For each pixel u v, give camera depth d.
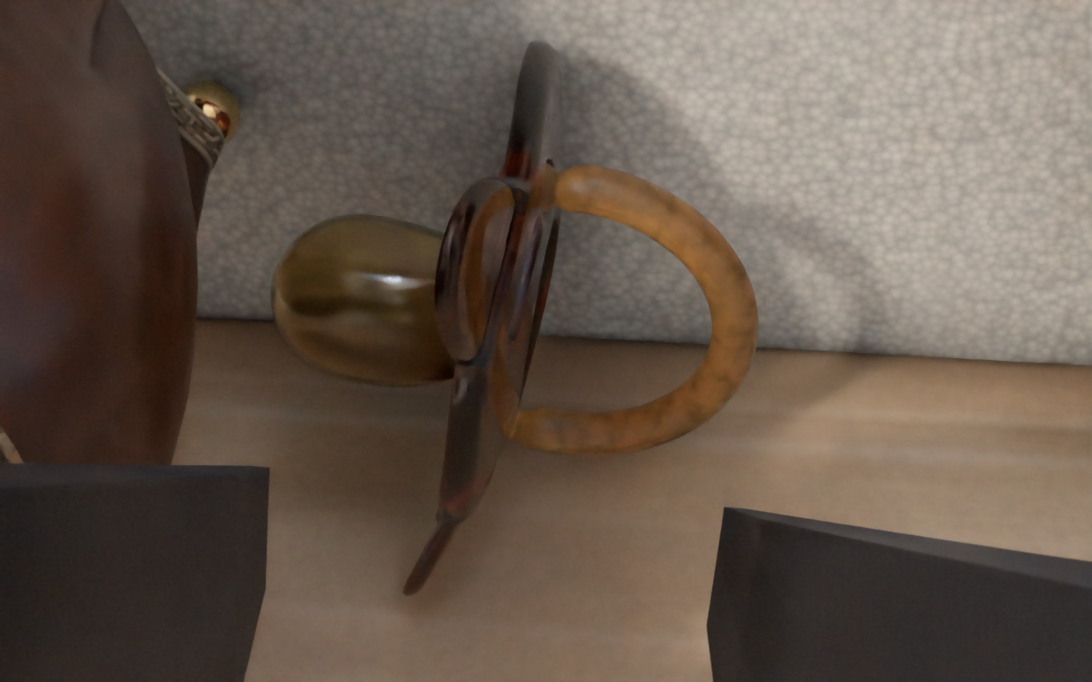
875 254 0.203
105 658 0.081
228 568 0.102
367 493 0.203
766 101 0.189
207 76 0.198
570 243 0.210
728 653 0.112
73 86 0.120
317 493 0.204
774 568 0.101
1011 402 0.205
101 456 0.123
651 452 0.205
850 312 0.211
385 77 0.195
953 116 0.186
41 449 0.115
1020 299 0.205
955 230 0.199
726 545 0.117
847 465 0.201
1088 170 0.189
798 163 0.195
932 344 0.213
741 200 0.200
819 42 0.182
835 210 0.199
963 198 0.195
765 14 0.181
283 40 0.193
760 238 0.204
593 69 0.190
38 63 0.117
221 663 0.103
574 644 0.185
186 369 0.139
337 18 0.189
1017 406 0.205
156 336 0.129
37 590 0.071
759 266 0.208
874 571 0.085
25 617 0.070
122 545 0.082
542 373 0.215
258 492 0.113
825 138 0.192
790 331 0.215
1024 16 0.175
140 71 0.135
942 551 0.082
